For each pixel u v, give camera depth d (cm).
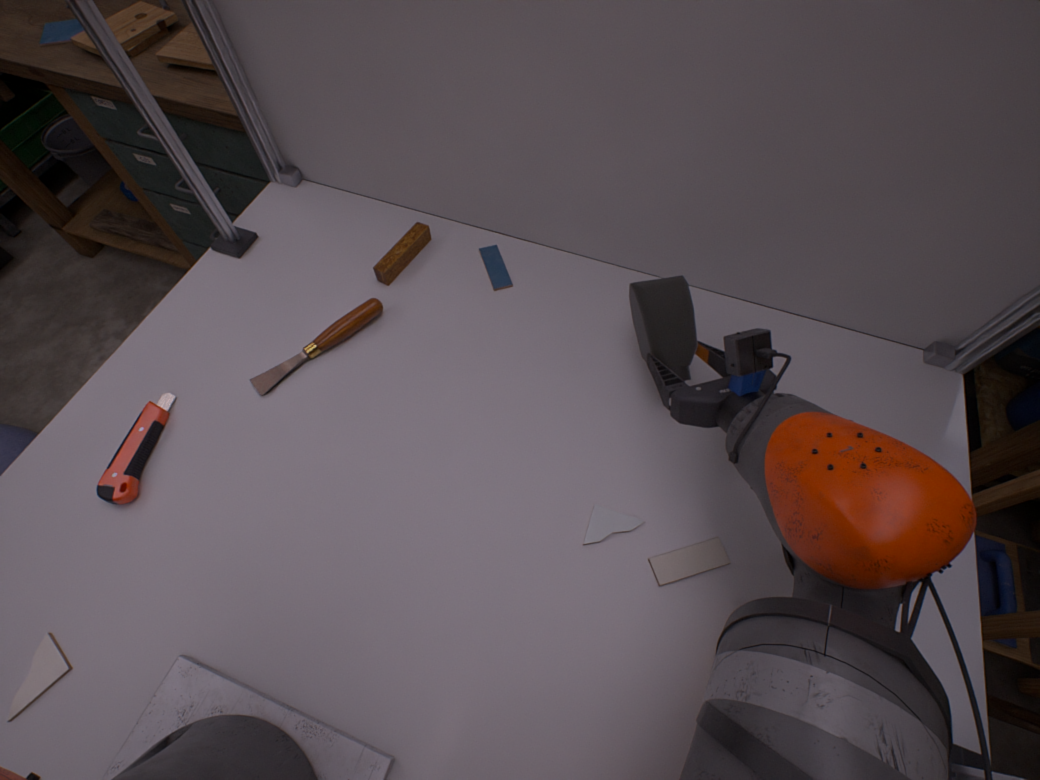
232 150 117.4
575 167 75.5
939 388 76.8
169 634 60.1
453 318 83.2
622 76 62.4
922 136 56.2
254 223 94.0
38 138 208.2
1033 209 58.3
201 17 73.8
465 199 89.0
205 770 44.2
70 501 68.0
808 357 79.5
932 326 76.2
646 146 68.8
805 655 31.0
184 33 114.8
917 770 27.1
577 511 67.4
